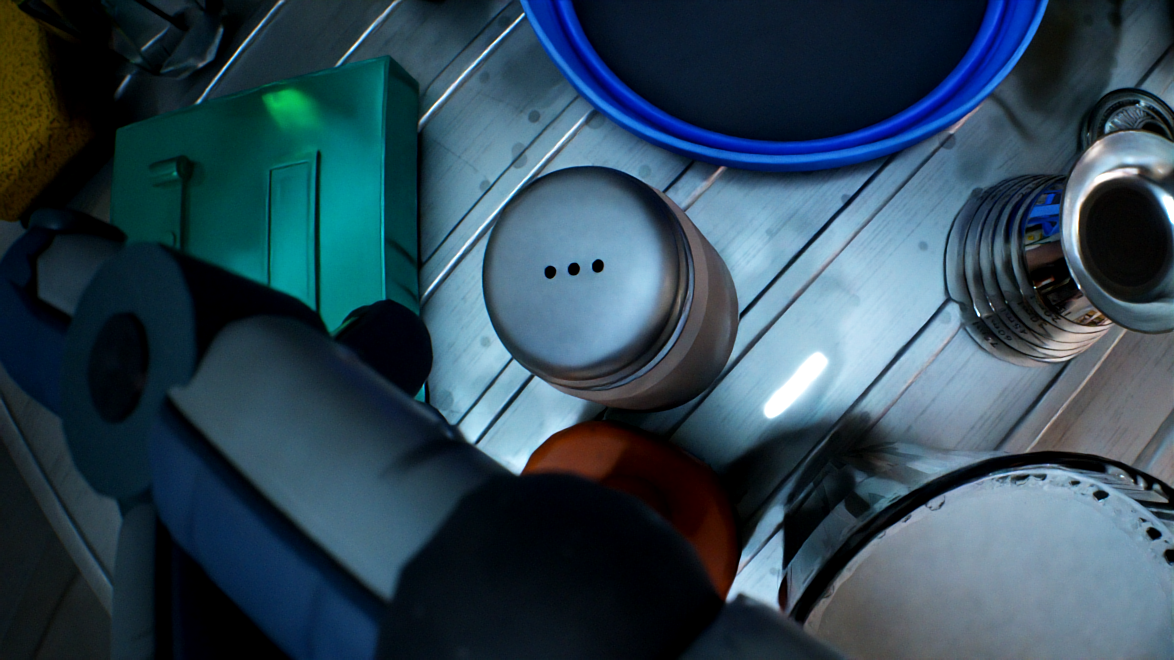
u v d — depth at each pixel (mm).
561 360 125
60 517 200
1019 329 224
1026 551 119
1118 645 121
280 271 192
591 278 126
